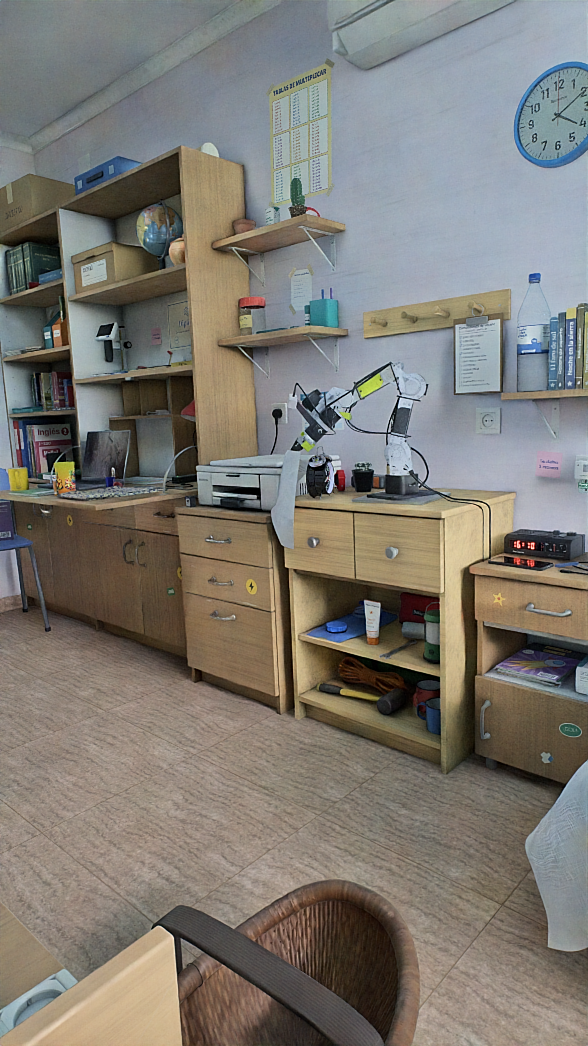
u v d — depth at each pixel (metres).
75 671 2.810
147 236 2.722
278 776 1.930
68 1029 0.475
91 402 3.205
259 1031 1.097
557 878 1.134
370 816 1.722
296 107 2.442
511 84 1.921
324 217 2.431
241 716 2.324
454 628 1.868
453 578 1.841
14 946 0.667
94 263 2.932
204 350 2.565
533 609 1.688
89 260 2.955
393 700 2.084
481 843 1.597
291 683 2.350
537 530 1.976
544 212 1.911
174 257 2.560
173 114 2.888
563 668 1.835
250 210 2.669
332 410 2.019
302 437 2.054
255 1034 1.093
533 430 2.025
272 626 2.258
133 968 0.513
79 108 3.270
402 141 2.178
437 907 1.399
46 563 3.574
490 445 2.126
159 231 2.707
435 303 2.165
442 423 2.229
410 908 1.400
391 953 1.086
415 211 2.183
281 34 2.441
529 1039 1.101
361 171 2.298
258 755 2.054
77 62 2.869
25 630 3.398
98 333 3.133
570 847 1.113
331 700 2.215
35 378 3.663
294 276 2.564
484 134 1.994
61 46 2.742
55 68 2.910
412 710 2.116
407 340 2.273
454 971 1.239
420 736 1.947
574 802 1.110
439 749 1.946
